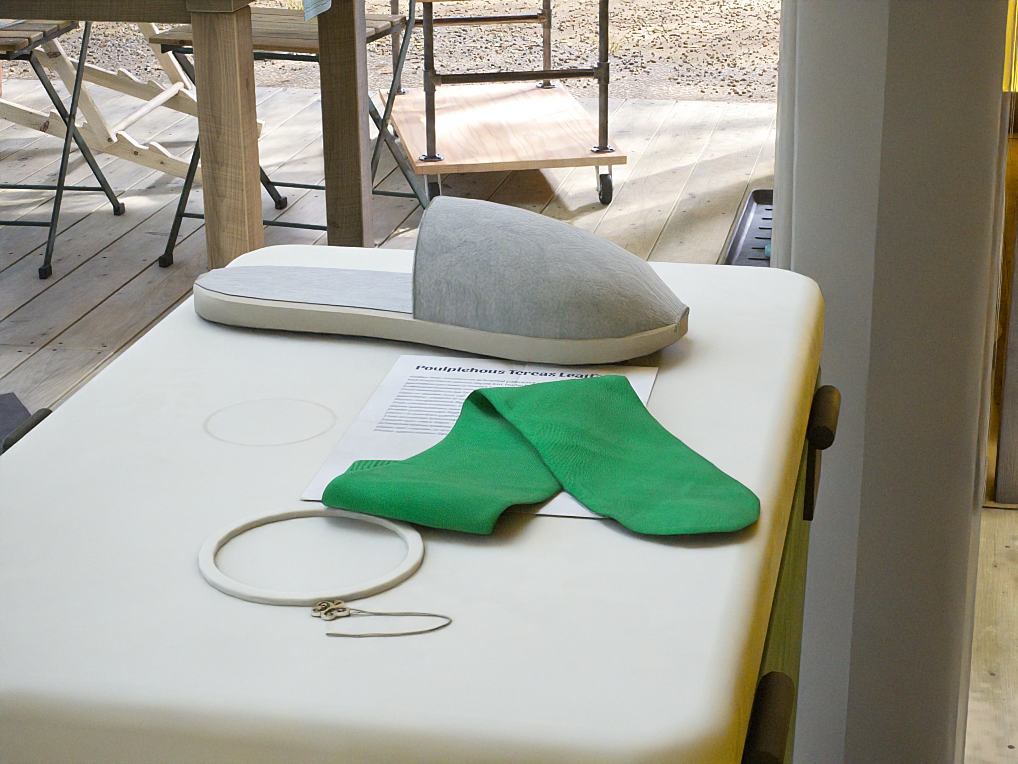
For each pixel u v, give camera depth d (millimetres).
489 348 958
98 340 3510
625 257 973
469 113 4697
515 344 950
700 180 4523
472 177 4573
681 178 4541
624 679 663
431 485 781
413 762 637
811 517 1012
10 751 669
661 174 4579
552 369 948
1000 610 2481
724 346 979
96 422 892
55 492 817
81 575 743
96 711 659
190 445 865
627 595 722
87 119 4457
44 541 772
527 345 948
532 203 4352
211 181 2907
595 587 728
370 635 694
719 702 652
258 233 2968
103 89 5566
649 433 861
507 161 4248
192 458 850
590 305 940
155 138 4987
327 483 820
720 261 3921
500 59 5912
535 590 726
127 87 4974
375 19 3914
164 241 4103
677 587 727
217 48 2836
